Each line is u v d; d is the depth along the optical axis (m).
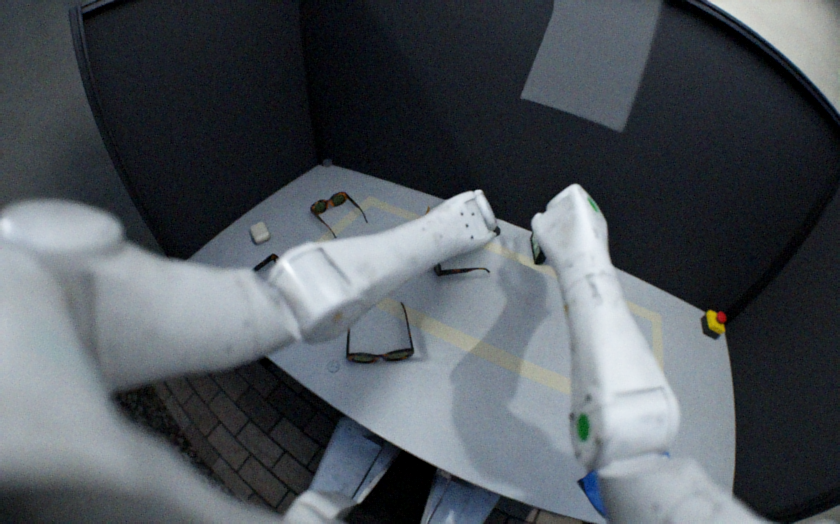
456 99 0.718
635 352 0.222
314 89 0.894
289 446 0.984
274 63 0.711
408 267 0.369
